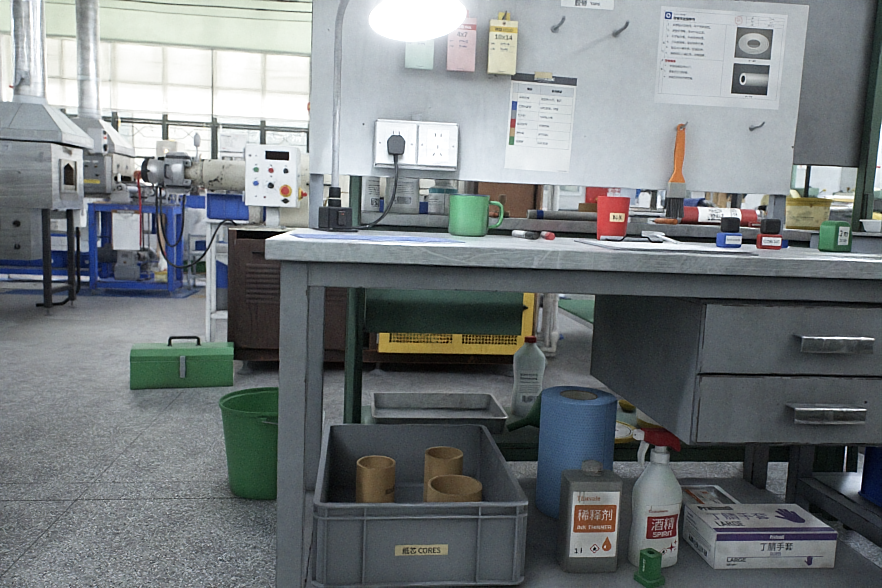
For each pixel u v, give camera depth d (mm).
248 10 7691
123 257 6015
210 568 1570
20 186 4640
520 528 1189
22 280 6684
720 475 2280
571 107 1585
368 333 3816
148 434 2448
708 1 1592
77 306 5242
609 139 1604
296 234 1149
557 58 1568
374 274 1042
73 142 4800
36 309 5029
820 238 1412
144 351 3027
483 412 2158
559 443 1458
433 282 1053
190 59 7747
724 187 1648
